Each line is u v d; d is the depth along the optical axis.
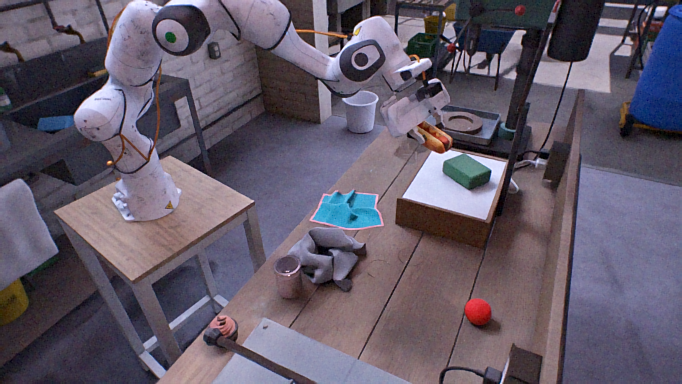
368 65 0.939
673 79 3.026
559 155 1.267
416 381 0.832
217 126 3.355
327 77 1.043
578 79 4.325
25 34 2.000
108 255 1.107
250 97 3.641
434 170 1.287
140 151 1.117
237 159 3.187
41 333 1.811
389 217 1.250
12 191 1.500
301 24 3.196
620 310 1.979
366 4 5.965
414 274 1.063
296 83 3.531
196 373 0.857
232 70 3.356
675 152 3.118
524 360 0.711
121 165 1.127
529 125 1.707
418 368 0.855
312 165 3.091
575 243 2.355
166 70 2.776
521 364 0.705
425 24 4.666
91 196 1.327
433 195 1.182
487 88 4.190
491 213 1.106
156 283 2.187
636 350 1.808
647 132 3.376
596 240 2.370
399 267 1.084
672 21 2.965
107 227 1.201
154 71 1.008
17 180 1.524
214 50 3.050
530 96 4.006
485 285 1.028
